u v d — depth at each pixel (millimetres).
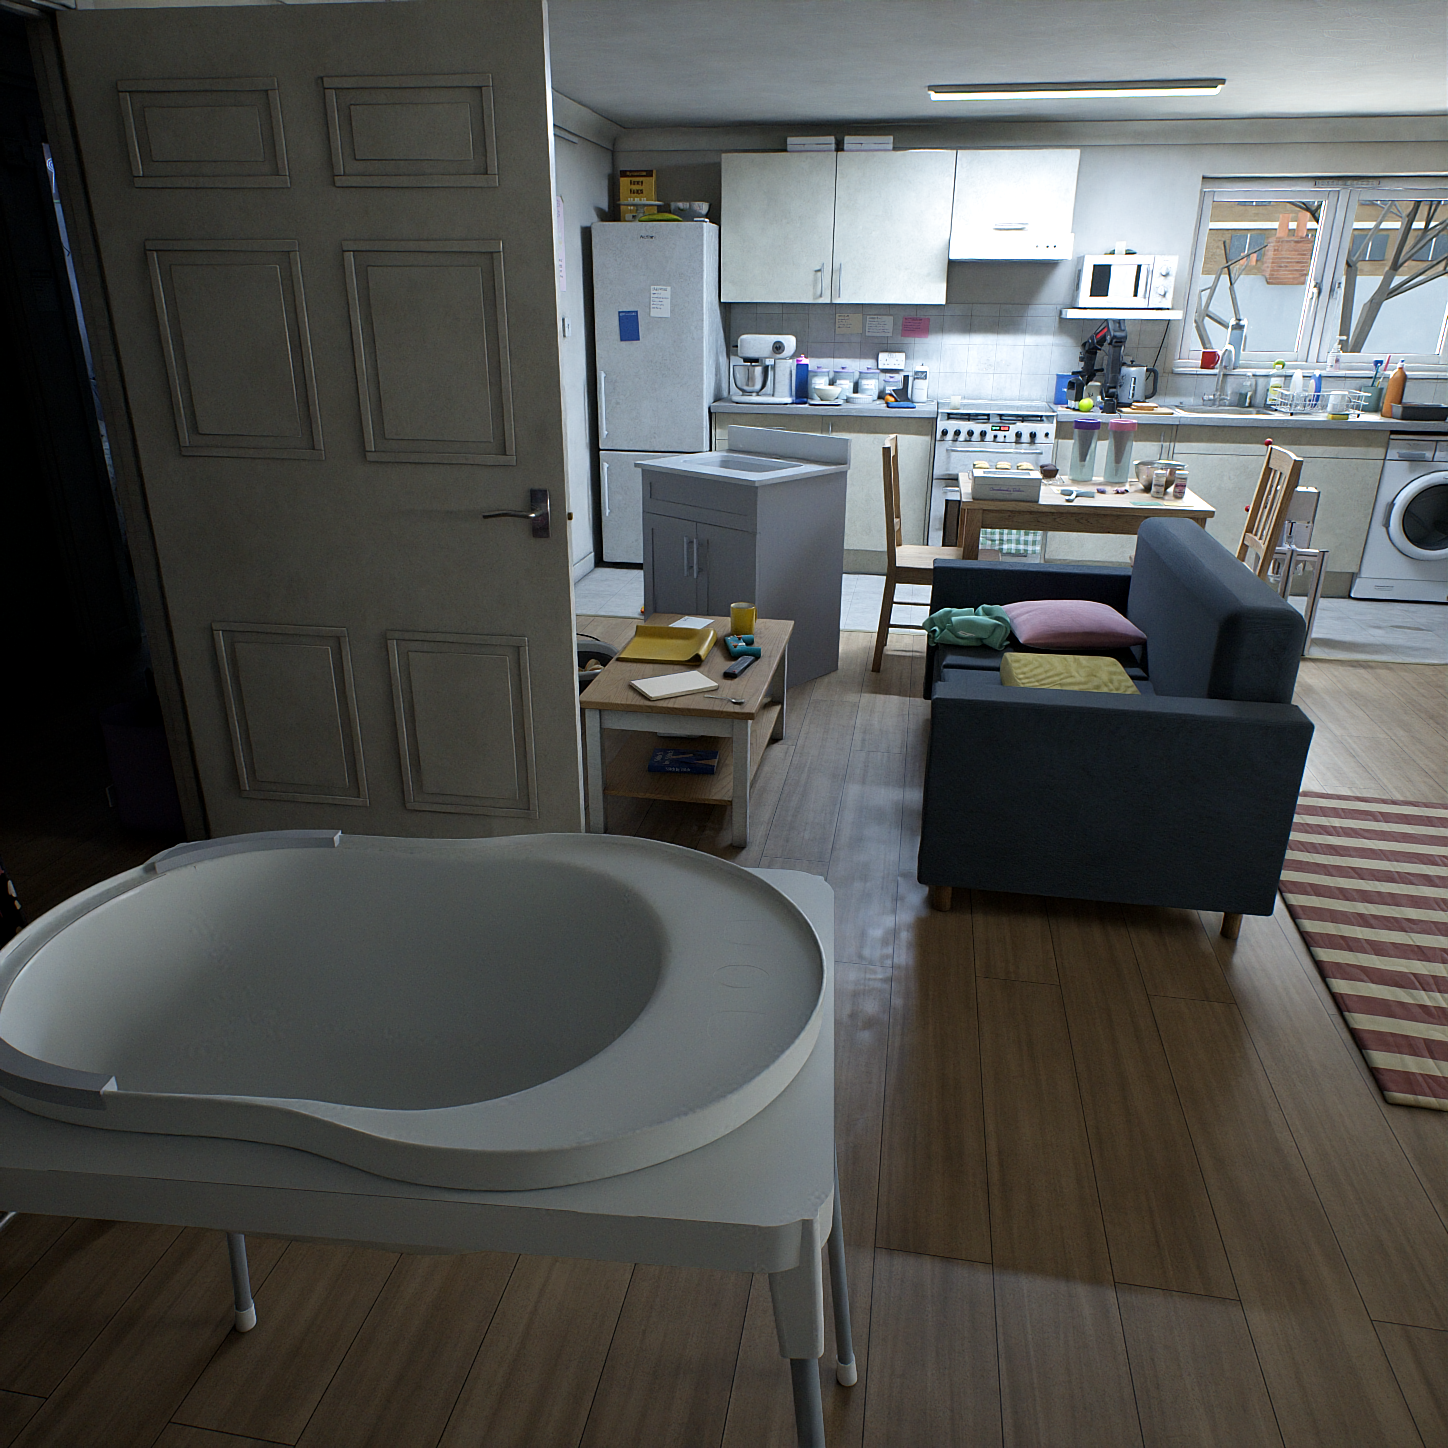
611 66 4269
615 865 1201
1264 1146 2008
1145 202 5637
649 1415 1517
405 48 2145
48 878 2883
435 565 2537
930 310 5997
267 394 2438
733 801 3028
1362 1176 1941
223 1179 812
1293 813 2474
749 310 6161
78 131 2290
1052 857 2610
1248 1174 1944
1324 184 5608
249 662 2696
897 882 2900
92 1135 853
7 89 3941
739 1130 864
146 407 2494
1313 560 4605
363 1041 1245
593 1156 802
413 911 1243
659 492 4239
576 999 1231
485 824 2777
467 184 2216
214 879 1211
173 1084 1148
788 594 4169
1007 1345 1623
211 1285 1709
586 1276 1730
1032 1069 2203
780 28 3635
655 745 3404
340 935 1259
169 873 1180
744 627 3521
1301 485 5483
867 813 3285
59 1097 848
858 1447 1477
